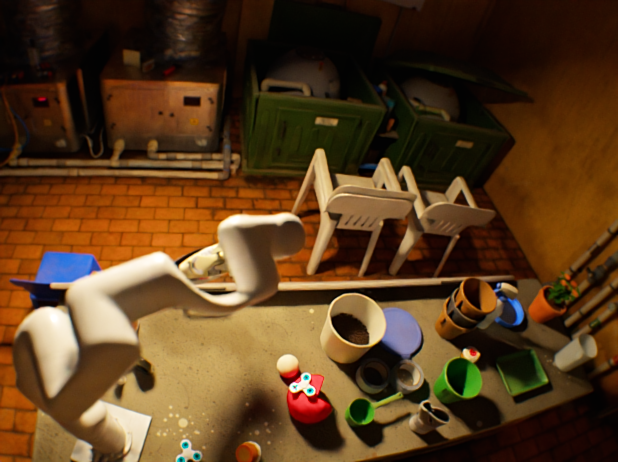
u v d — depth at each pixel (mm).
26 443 1342
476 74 2678
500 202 3408
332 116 2647
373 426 1073
